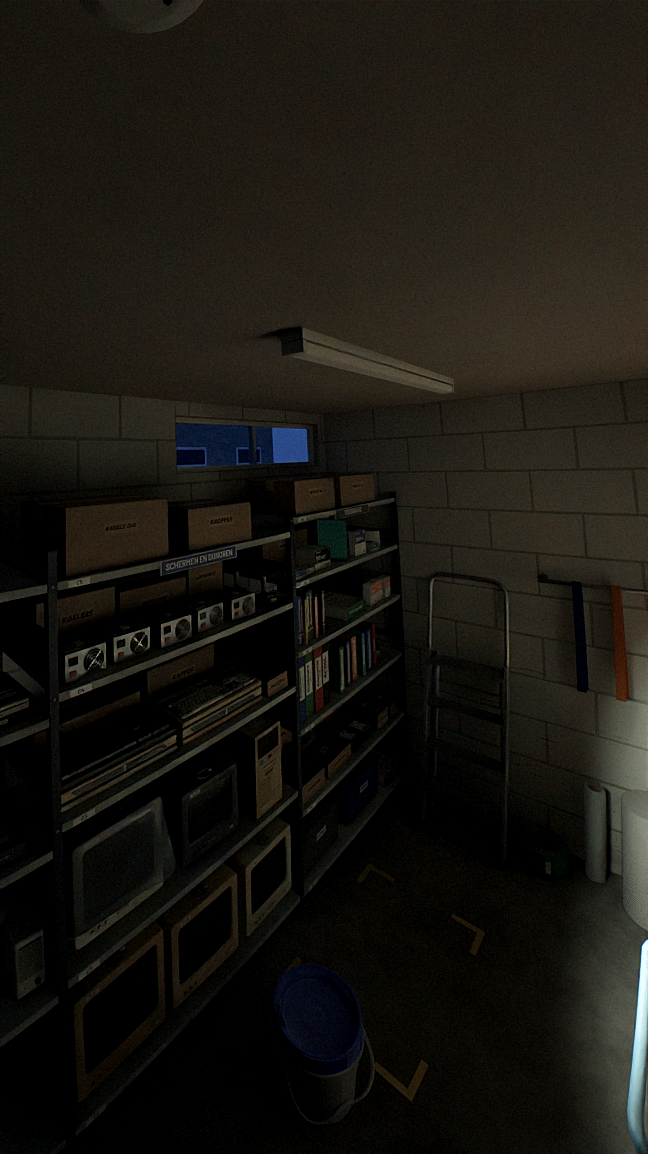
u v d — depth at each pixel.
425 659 2.527
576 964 1.492
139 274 0.752
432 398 2.547
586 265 0.722
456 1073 1.210
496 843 2.131
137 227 0.597
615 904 1.706
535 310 0.967
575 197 0.521
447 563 2.612
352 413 3.163
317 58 0.337
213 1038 1.375
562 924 1.660
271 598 1.972
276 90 0.369
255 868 1.696
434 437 2.727
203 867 1.512
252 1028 1.402
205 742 1.568
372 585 2.619
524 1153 0.986
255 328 1.084
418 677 2.673
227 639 2.411
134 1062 1.231
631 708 1.905
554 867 1.882
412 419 2.839
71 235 0.612
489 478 2.477
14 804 1.328
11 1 0.283
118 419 2.099
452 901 1.839
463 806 2.164
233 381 1.821
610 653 1.991
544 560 2.241
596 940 1.569
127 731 1.504
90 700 1.643
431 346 1.295
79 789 1.266
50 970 1.312
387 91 0.369
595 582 2.067
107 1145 1.083
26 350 1.234
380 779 2.524
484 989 1.457
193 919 1.466
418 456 2.793
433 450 2.726
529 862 1.952
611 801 1.909
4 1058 1.231
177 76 0.353
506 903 1.795
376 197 0.533
